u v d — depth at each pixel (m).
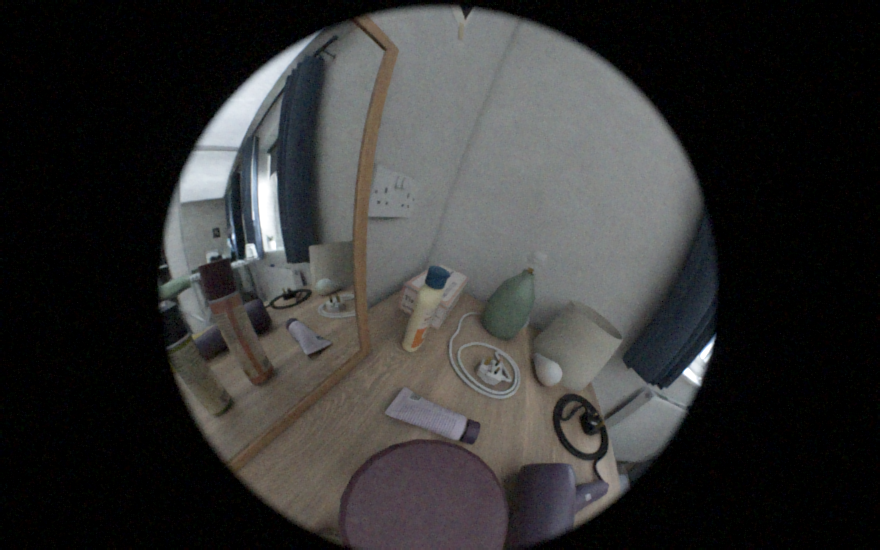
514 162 0.425
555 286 0.496
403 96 0.171
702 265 0.163
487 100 0.371
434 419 0.182
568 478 0.089
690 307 0.195
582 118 0.284
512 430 0.212
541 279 0.509
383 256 0.365
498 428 0.212
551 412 0.253
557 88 0.270
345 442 0.140
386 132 0.195
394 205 0.299
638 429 0.371
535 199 0.441
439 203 0.494
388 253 0.378
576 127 0.305
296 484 0.073
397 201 0.301
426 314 0.266
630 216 0.325
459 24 0.108
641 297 0.369
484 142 0.433
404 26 0.076
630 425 0.395
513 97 0.338
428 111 0.233
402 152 0.249
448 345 0.356
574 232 0.423
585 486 0.095
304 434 0.125
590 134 0.295
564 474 0.095
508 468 0.153
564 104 0.287
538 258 0.368
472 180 0.492
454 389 0.264
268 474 0.065
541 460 0.164
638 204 0.300
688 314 0.199
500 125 0.394
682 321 0.215
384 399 0.211
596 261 0.418
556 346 0.359
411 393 0.227
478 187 0.493
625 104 0.188
